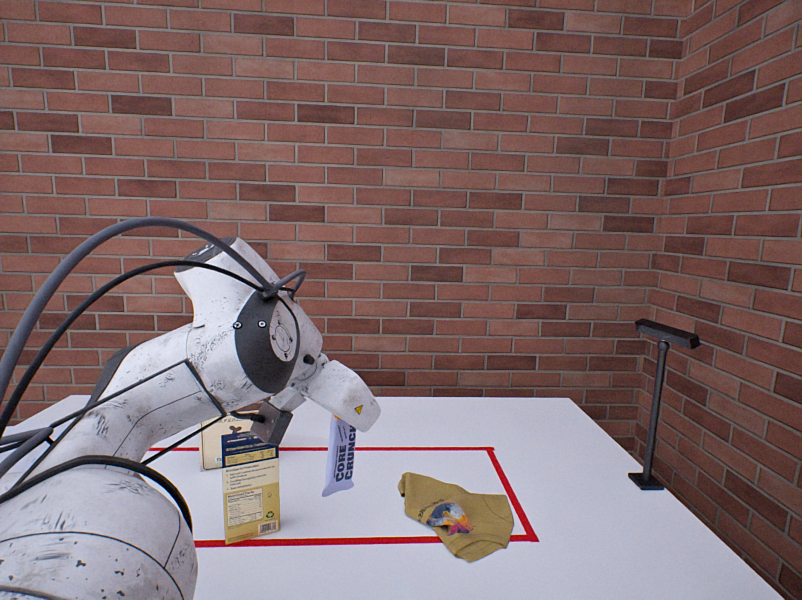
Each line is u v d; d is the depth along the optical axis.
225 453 0.798
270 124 1.607
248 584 0.739
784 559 1.196
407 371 1.795
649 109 1.683
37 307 0.220
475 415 1.431
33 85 1.538
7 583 0.159
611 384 1.861
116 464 0.234
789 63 1.212
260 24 1.551
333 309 1.734
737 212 1.379
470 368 1.810
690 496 1.559
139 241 1.646
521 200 1.710
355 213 1.678
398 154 1.653
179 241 1.655
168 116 1.581
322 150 1.633
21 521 0.183
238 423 1.071
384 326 1.758
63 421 0.334
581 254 1.760
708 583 0.772
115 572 0.178
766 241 1.272
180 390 0.376
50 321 1.673
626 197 1.734
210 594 0.717
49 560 0.169
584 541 0.866
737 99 1.388
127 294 1.675
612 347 1.834
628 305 1.808
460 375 1.812
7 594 0.155
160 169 1.609
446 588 0.743
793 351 1.182
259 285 0.442
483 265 1.742
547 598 0.730
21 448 0.289
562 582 0.764
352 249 1.700
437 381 1.810
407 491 0.983
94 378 1.720
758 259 1.298
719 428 1.433
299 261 1.695
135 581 0.182
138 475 0.410
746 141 1.350
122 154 1.592
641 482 1.057
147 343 0.407
